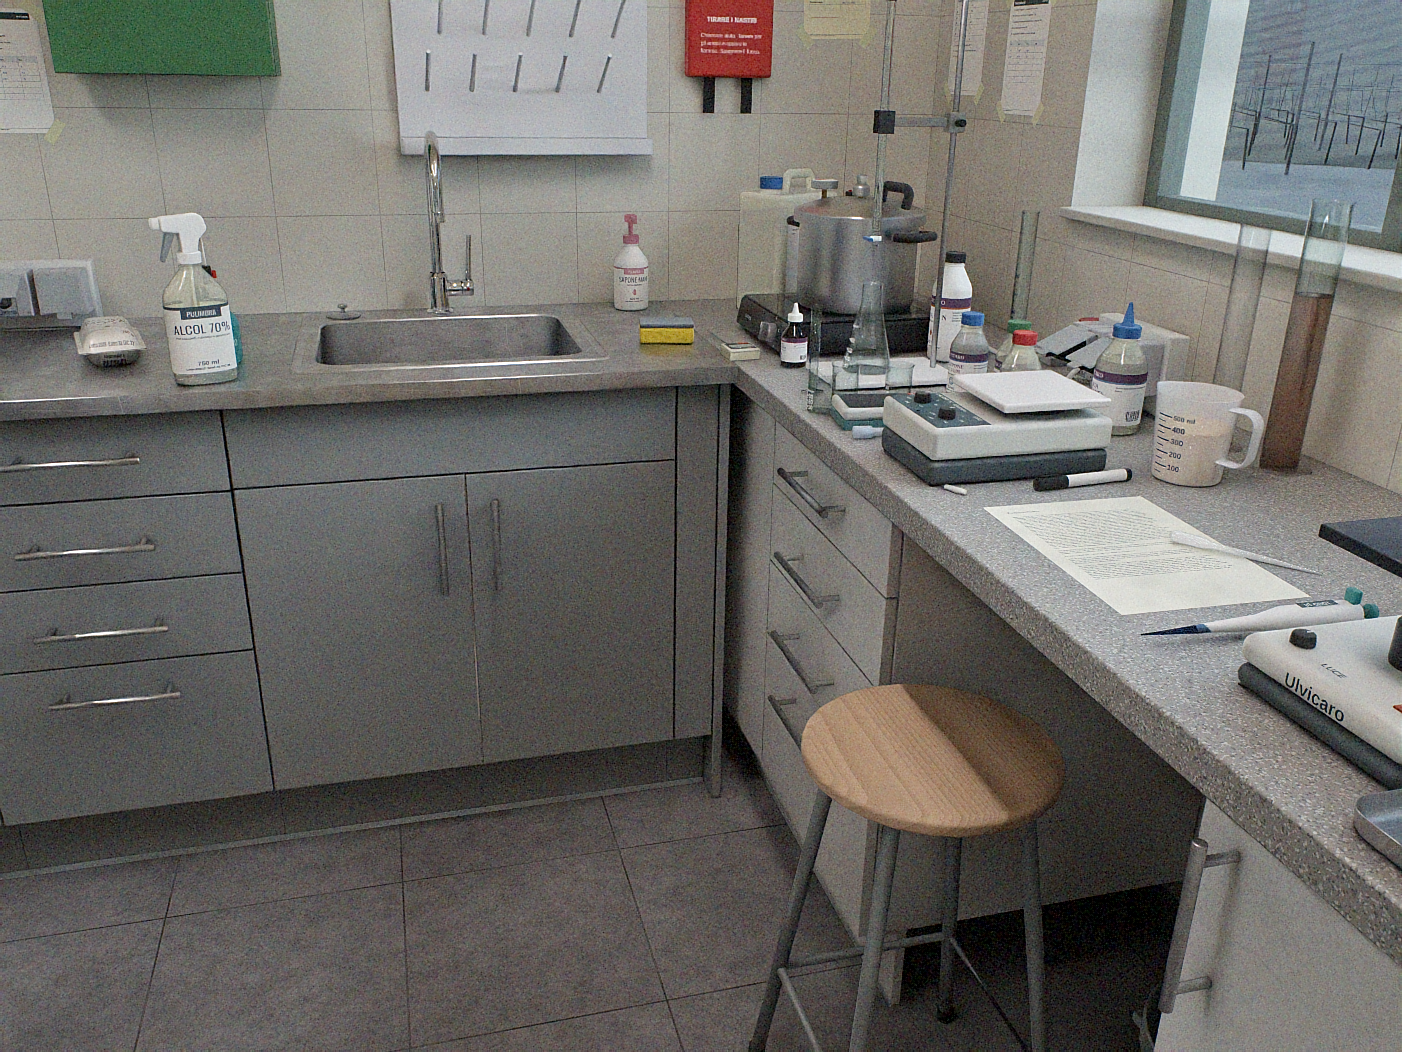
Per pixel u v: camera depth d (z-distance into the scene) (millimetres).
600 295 2534
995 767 1385
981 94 2369
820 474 1782
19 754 1971
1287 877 877
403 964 1930
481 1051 1762
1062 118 2099
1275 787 845
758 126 2492
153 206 2245
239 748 2071
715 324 2338
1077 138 2059
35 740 1970
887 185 2077
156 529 1895
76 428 1808
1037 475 1475
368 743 2134
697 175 2495
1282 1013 895
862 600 1658
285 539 1957
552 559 2097
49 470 1820
